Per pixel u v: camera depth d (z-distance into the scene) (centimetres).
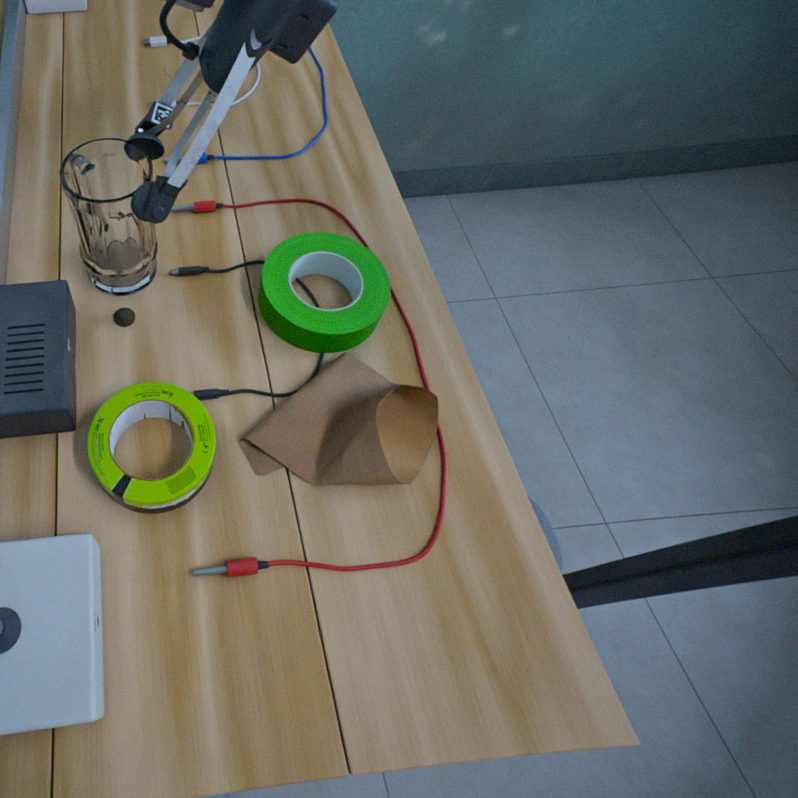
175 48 88.2
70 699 39.3
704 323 146.3
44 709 39.0
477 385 57.7
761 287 152.2
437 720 43.0
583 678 44.6
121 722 42.8
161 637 45.7
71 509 51.0
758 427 131.7
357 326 56.8
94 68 85.4
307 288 63.5
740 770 99.7
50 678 39.9
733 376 138.4
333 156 75.5
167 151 75.8
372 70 132.1
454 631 46.1
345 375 56.5
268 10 38.9
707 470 126.2
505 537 50.0
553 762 99.2
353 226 68.4
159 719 42.9
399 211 70.3
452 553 49.2
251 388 57.5
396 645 45.5
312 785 96.9
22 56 85.7
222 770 41.3
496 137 153.9
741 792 98.2
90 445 50.2
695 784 98.4
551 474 125.4
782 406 134.4
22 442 54.3
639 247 159.5
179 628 46.1
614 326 145.8
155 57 86.9
